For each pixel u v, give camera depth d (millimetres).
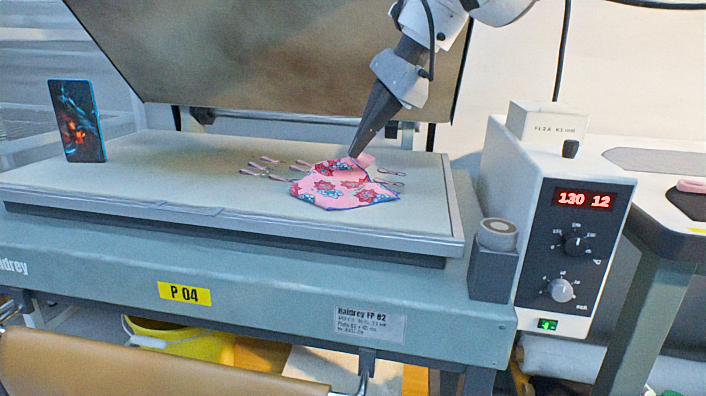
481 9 440
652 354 569
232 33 777
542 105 677
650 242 501
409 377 1081
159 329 1075
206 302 559
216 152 857
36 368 560
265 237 607
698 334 1174
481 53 1010
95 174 697
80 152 745
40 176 677
